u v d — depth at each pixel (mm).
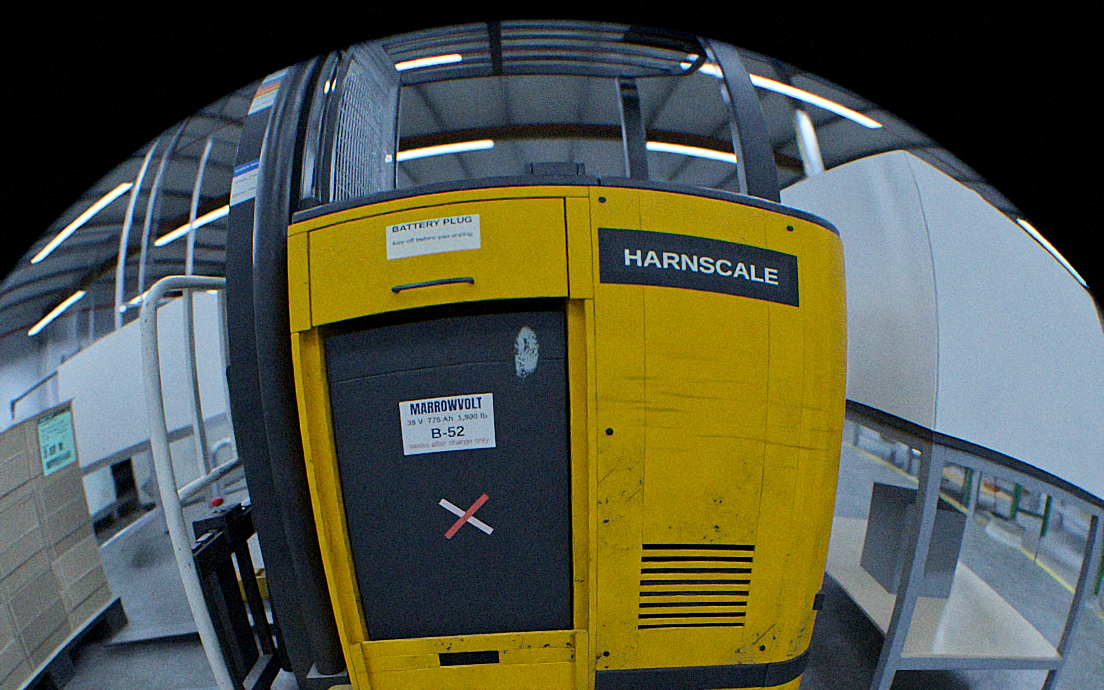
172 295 14179
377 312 716
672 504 942
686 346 771
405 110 5210
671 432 864
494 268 685
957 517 1339
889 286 837
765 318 730
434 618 1115
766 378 798
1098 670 1536
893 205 625
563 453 931
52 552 1565
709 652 1126
